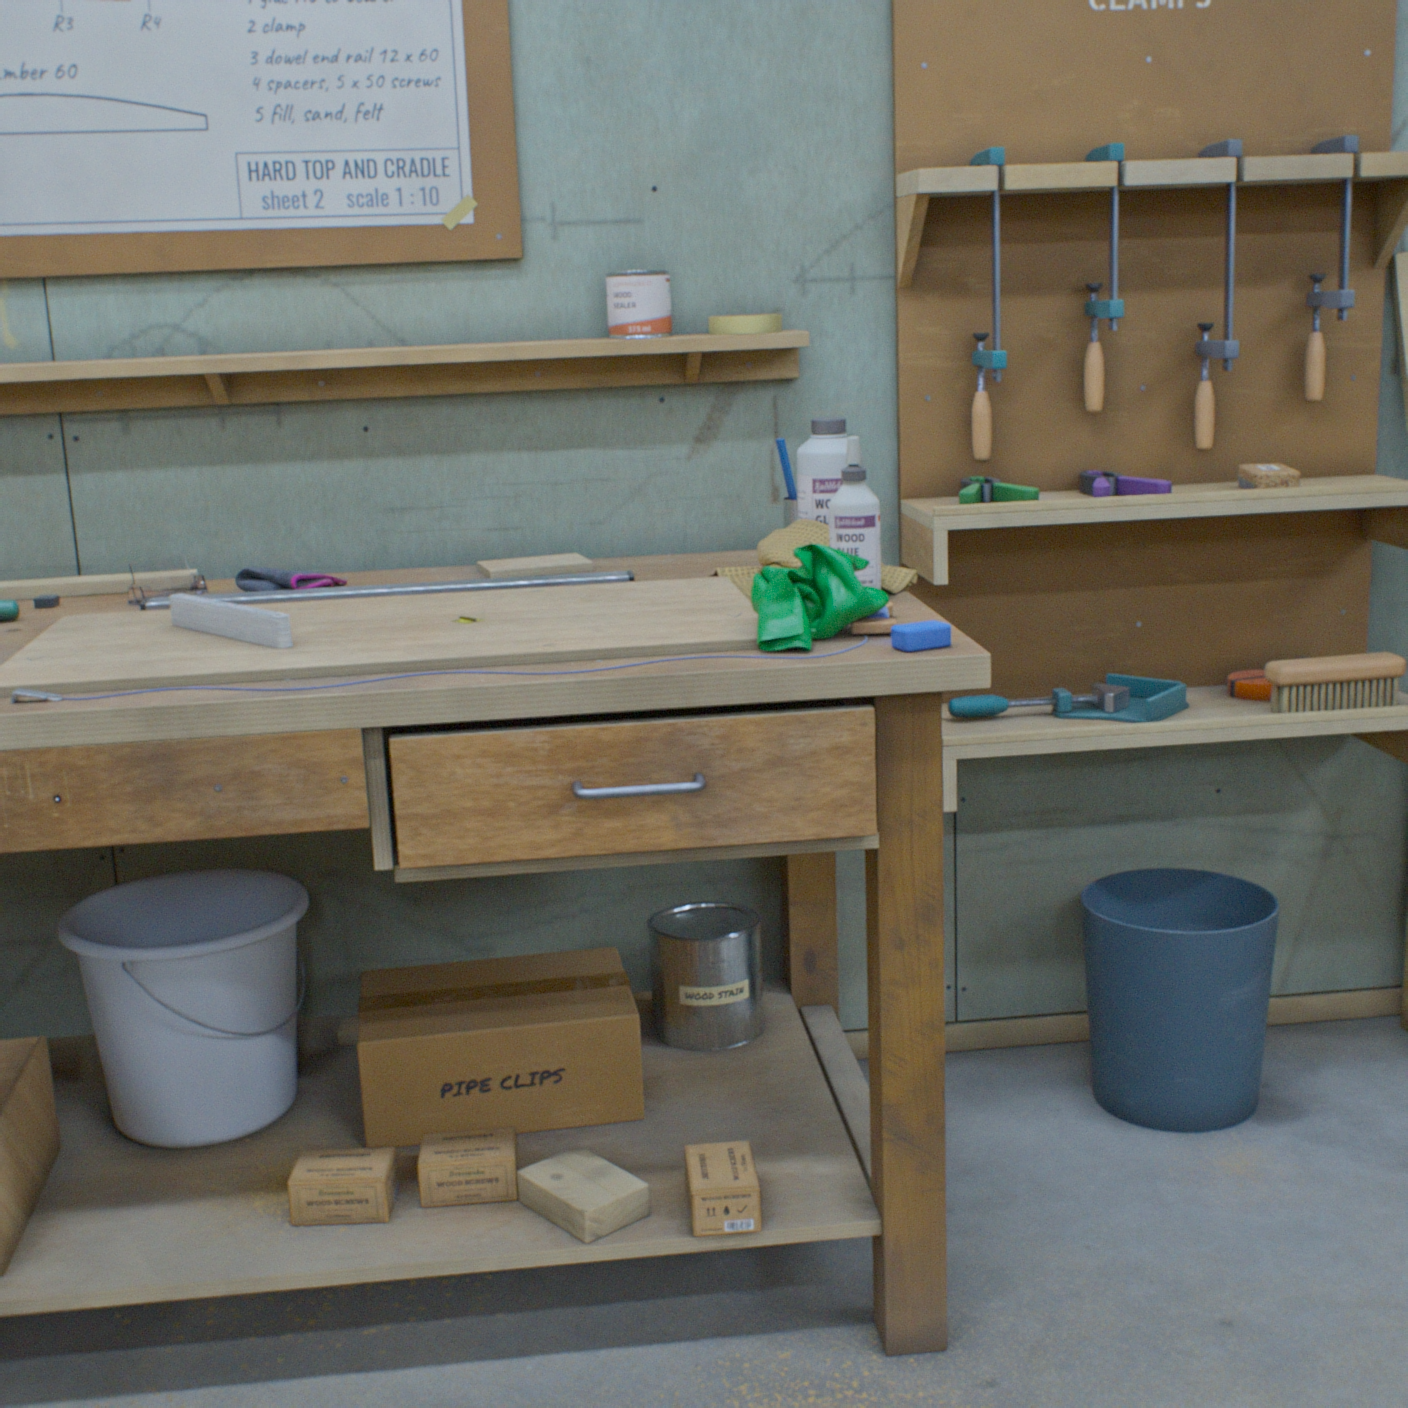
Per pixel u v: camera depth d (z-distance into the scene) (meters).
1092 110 2.420
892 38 2.383
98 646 1.921
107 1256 1.936
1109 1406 1.874
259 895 2.329
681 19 2.357
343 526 2.459
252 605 2.141
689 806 1.765
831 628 1.846
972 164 2.398
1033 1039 2.749
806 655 1.787
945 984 2.709
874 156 2.423
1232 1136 2.442
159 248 2.338
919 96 2.391
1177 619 2.596
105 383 2.361
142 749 1.695
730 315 2.423
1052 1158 2.402
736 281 2.441
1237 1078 2.449
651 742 1.746
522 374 2.416
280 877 2.307
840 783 1.776
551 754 1.738
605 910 2.625
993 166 2.296
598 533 2.498
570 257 2.410
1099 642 2.591
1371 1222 2.211
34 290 2.347
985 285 2.457
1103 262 2.468
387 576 2.399
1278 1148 2.404
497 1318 2.080
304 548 2.460
